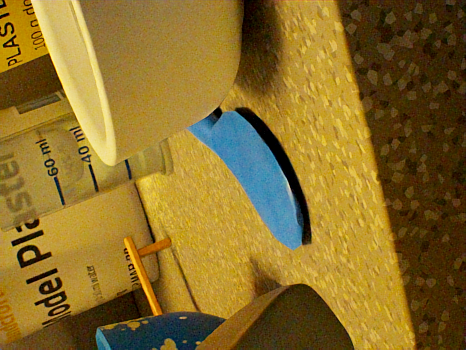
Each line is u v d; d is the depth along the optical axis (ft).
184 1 0.921
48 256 2.120
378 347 1.029
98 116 1.127
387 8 0.837
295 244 1.131
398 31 0.845
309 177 1.044
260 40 1.032
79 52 1.175
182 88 0.966
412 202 0.892
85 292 2.207
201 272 1.810
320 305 0.493
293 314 0.476
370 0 0.831
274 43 0.994
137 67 0.925
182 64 0.947
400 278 0.910
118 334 1.285
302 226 1.093
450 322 0.939
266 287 1.392
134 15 0.905
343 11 0.826
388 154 0.872
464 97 0.881
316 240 1.099
